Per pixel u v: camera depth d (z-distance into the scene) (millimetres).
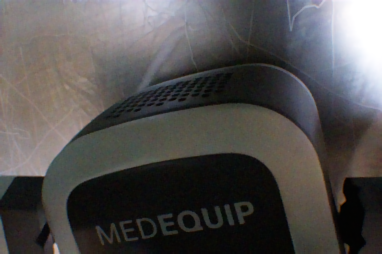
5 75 167
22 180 123
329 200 106
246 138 97
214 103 104
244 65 137
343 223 127
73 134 169
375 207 111
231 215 102
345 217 126
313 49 143
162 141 102
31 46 162
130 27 153
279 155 97
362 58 141
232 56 149
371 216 111
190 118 101
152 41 153
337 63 143
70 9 155
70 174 108
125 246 110
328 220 102
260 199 99
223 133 98
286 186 98
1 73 167
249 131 97
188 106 106
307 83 147
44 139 172
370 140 148
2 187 120
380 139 147
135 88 159
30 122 171
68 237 113
